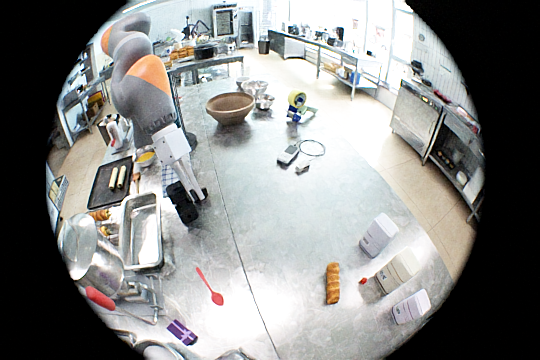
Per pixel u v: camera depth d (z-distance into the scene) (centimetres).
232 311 49.6
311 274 58.0
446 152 208.9
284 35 501.2
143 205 75.0
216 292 53.3
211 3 577.2
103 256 29.4
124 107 39.3
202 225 71.1
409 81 206.5
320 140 107.3
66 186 192.4
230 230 70.0
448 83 179.5
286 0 680.5
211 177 88.4
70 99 227.4
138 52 43.4
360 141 254.6
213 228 70.4
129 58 41.9
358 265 58.7
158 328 42.2
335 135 111.0
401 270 42.2
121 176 84.5
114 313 40.8
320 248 64.4
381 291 50.7
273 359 38.3
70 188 193.9
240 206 77.4
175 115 47.3
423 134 207.0
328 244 65.3
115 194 79.9
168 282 54.6
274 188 83.7
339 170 90.8
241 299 52.5
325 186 84.1
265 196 80.8
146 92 39.9
